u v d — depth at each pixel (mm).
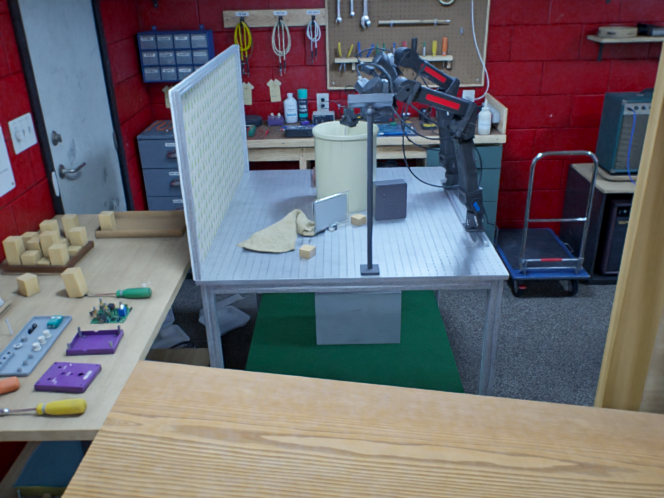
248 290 1934
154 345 3120
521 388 2763
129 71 3396
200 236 1987
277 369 2547
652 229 1213
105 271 1993
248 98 3749
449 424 1028
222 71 2424
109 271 1992
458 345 3089
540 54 3630
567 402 2667
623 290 1274
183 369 1091
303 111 3699
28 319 1723
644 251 1233
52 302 1810
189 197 1795
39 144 2367
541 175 3939
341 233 2224
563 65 3655
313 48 3625
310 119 3800
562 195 3994
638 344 1324
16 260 1974
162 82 3714
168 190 3552
